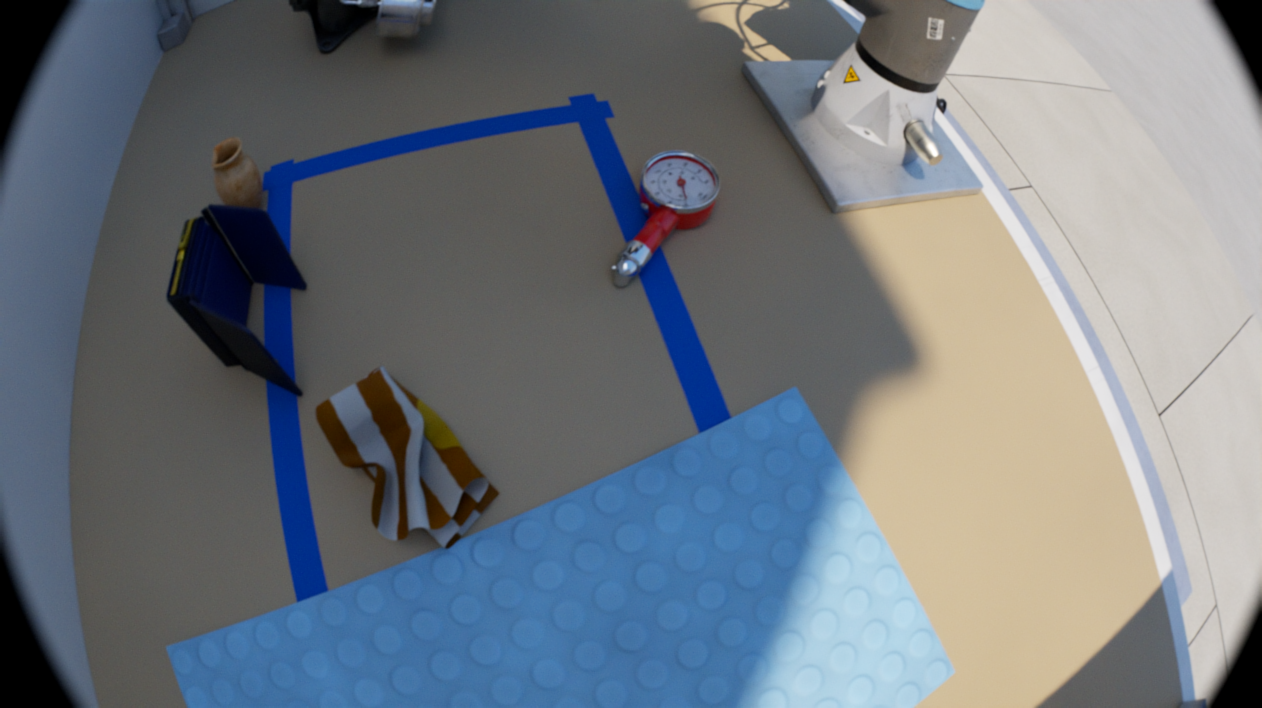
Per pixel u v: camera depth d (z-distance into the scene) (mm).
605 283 453
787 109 552
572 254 461
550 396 408
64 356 339
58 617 238
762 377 433
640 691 325
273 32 570
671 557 366
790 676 337
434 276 439
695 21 632
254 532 335
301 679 295
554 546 361
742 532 378
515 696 315
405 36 520
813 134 540
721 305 456
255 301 410
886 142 516
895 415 433
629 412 410
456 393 401
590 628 340
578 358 423
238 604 310
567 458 390
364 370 399
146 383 365
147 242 421
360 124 504
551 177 494
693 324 446
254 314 405
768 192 516
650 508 379
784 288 471
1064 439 442
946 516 400
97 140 405
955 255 516
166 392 365
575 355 424
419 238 453
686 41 609
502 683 317
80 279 378
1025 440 437
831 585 367
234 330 304
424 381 401
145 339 380
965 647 355
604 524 371
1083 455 437
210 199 449
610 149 516
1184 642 357
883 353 456
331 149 487
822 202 520
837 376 441
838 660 344
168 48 552
